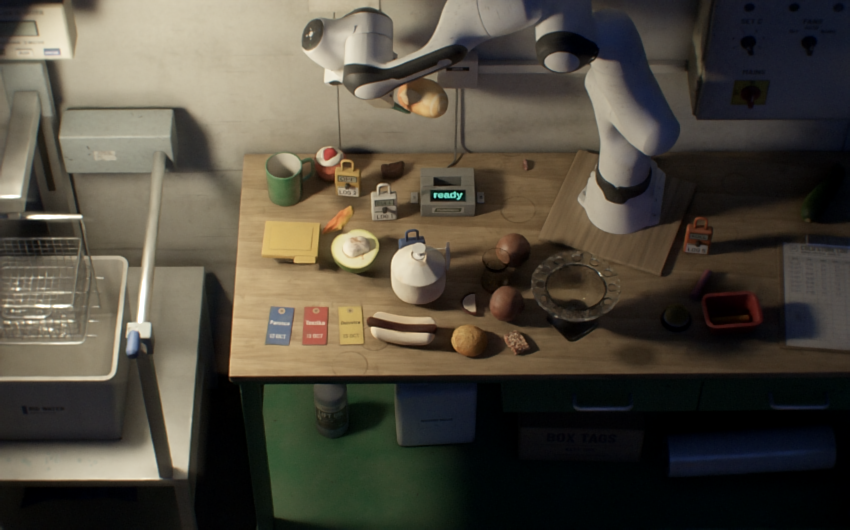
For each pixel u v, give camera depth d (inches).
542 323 157.53
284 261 161.55
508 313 155.70
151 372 153.05
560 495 177.35
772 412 183.38
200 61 160.62
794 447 176.03
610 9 145.43
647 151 152.10
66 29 148.28
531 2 141.73
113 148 162.04
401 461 179.64
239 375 154.05
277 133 167.76
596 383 156.91
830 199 164.69
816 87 155.28
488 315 158.02
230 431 192.04
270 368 154.48
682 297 159.33
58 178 166.46
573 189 166.33
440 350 155.72
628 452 178.46
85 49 159.32
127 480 165.33
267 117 166.13
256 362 154.85
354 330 156.86
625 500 177.03
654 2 155.85
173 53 159.84
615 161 157.19
